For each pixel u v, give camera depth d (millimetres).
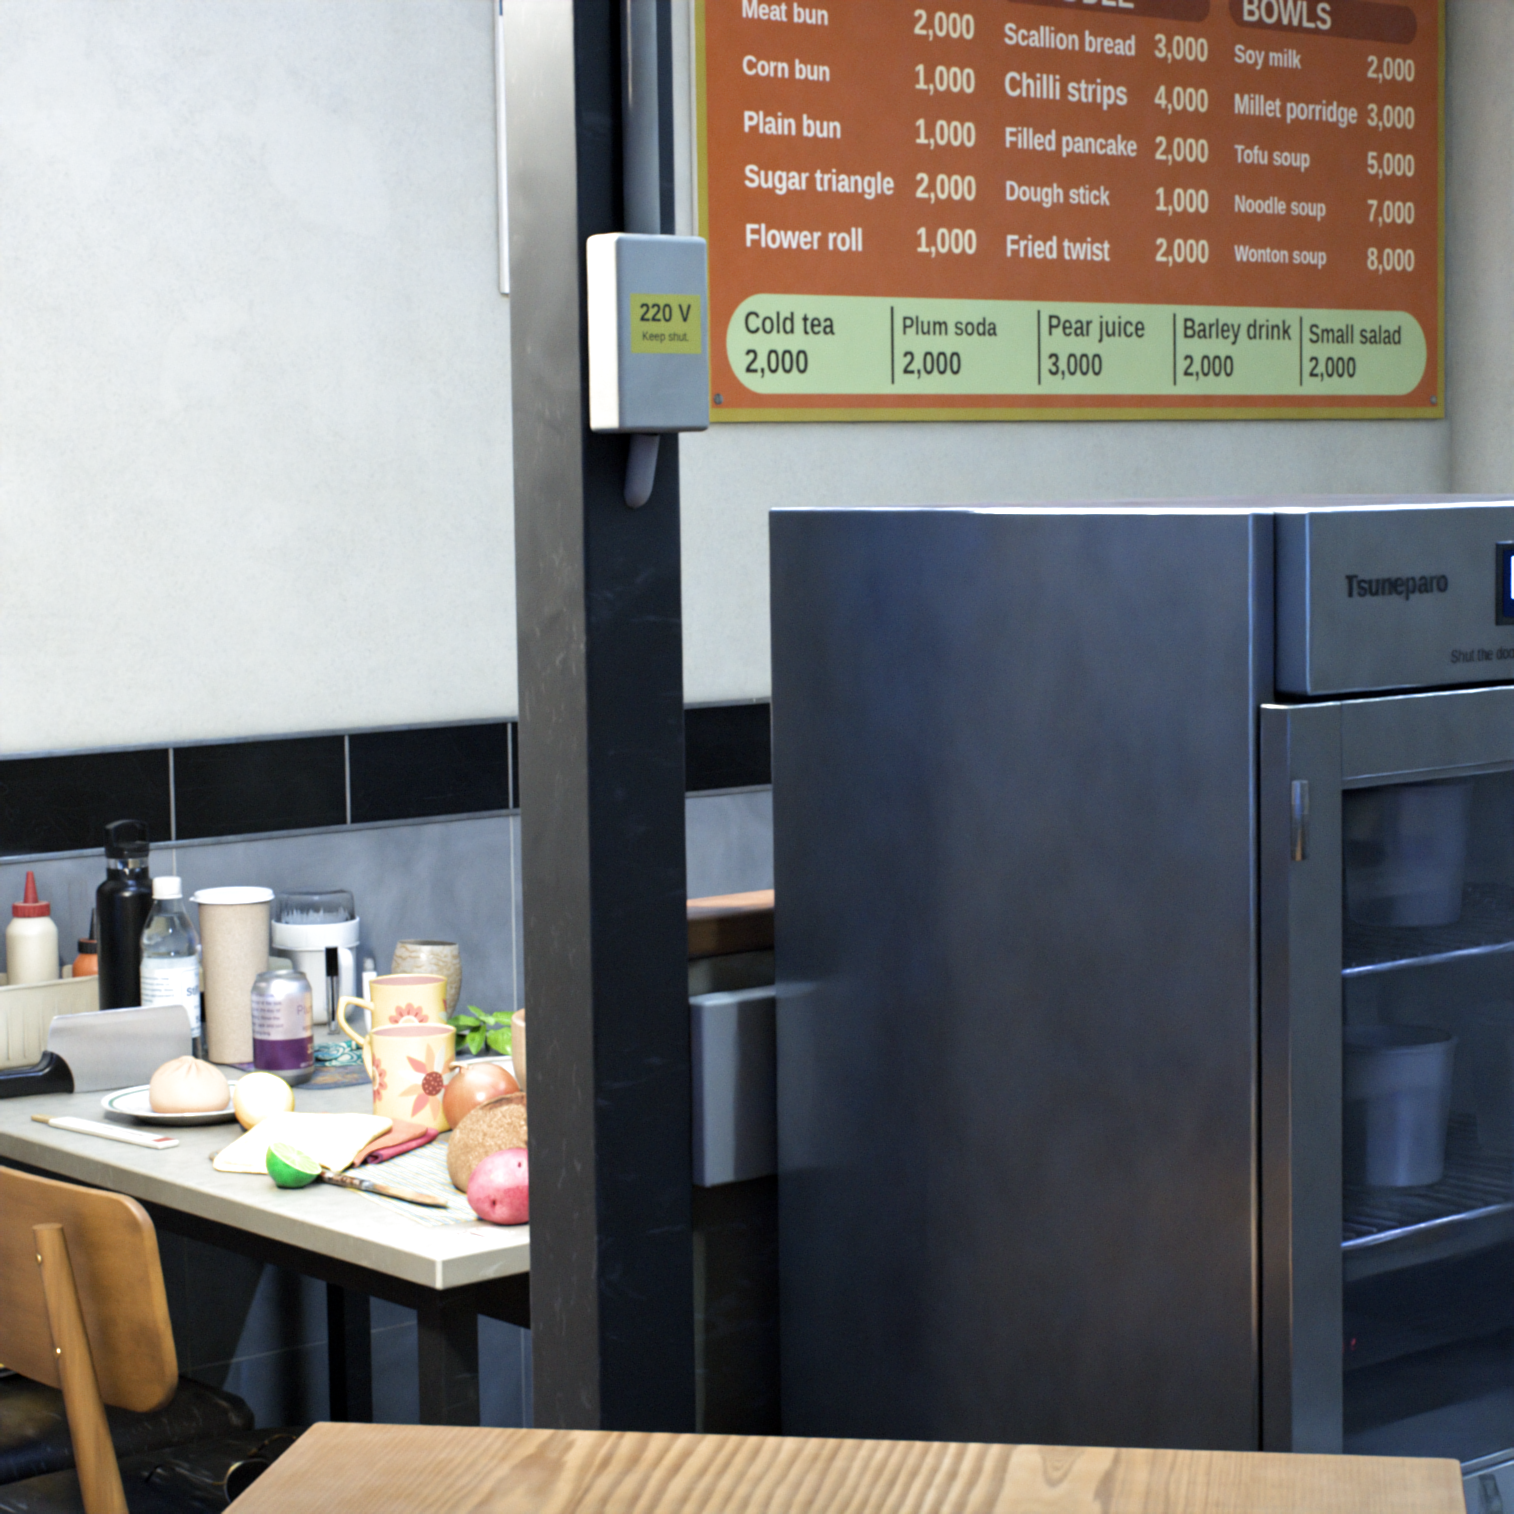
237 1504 1383
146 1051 3681
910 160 4771
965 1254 1707
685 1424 1816
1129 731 1597
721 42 4538
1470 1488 1640
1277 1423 1557
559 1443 1462
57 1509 3122
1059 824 1636
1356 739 1554
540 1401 1821
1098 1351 1640
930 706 1700
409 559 4272
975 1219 1700
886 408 4767
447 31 4266
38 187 3910
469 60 4290
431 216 4265
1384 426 5490
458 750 4327
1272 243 5273
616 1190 1777
